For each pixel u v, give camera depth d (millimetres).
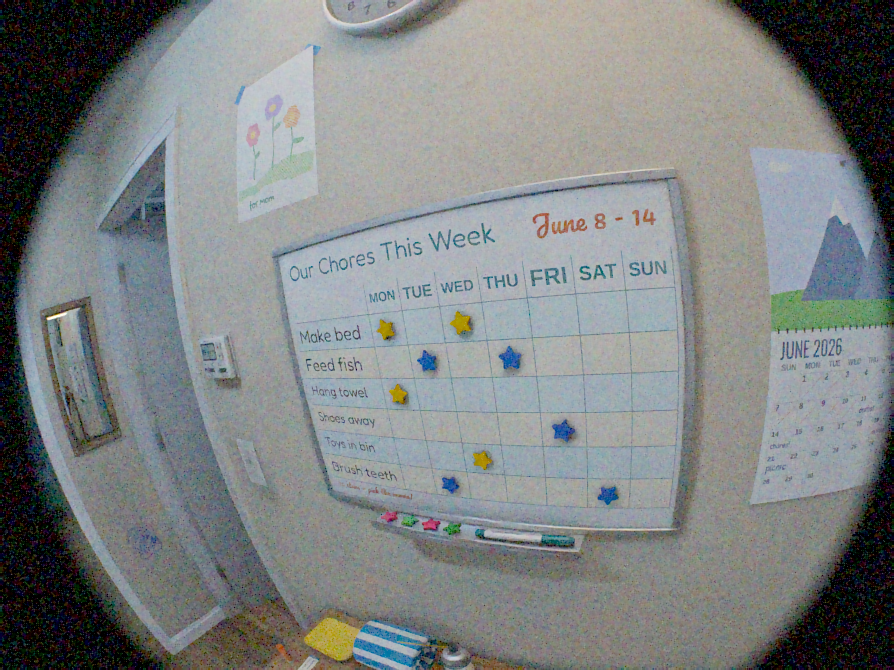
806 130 254
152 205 1397
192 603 1370
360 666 637
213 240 695
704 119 316
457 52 410
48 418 896
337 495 677
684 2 267
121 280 1255
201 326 781
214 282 720
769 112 273
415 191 485
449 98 433
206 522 1508
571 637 559
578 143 388
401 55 440
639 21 305
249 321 689
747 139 299
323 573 822
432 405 540
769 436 359
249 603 1609
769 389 351
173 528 1392
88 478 1048
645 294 391
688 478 420
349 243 535
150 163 809
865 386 279
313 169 544
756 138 293
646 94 337
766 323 342
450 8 392
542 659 605
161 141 728
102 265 1157
